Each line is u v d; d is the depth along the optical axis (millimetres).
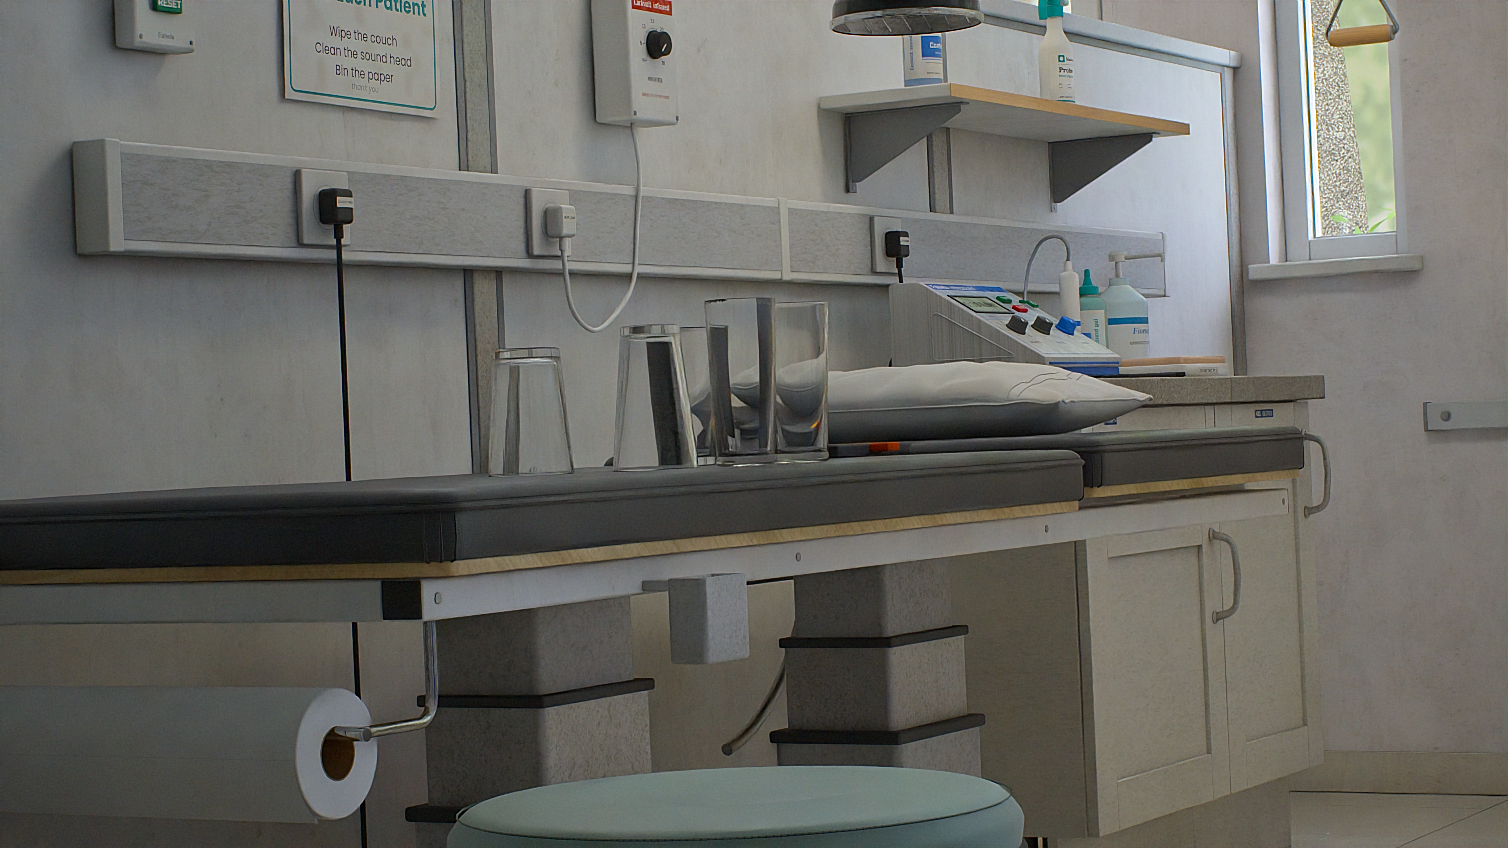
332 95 3553
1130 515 3625
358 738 2401
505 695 3002
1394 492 5875
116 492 3221
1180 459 3686
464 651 3034
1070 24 5320
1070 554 4339
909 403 3700
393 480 3174
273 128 3468
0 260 3088
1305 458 5096
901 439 3743
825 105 4550
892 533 3108
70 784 2501
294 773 2376
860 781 1935
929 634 3674
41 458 3127
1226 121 5967
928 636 3672
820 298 4546
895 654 3604
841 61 4632
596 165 4039
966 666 4426
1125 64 5559
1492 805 5632
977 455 3239
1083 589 4332
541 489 2526
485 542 2449
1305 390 5023
